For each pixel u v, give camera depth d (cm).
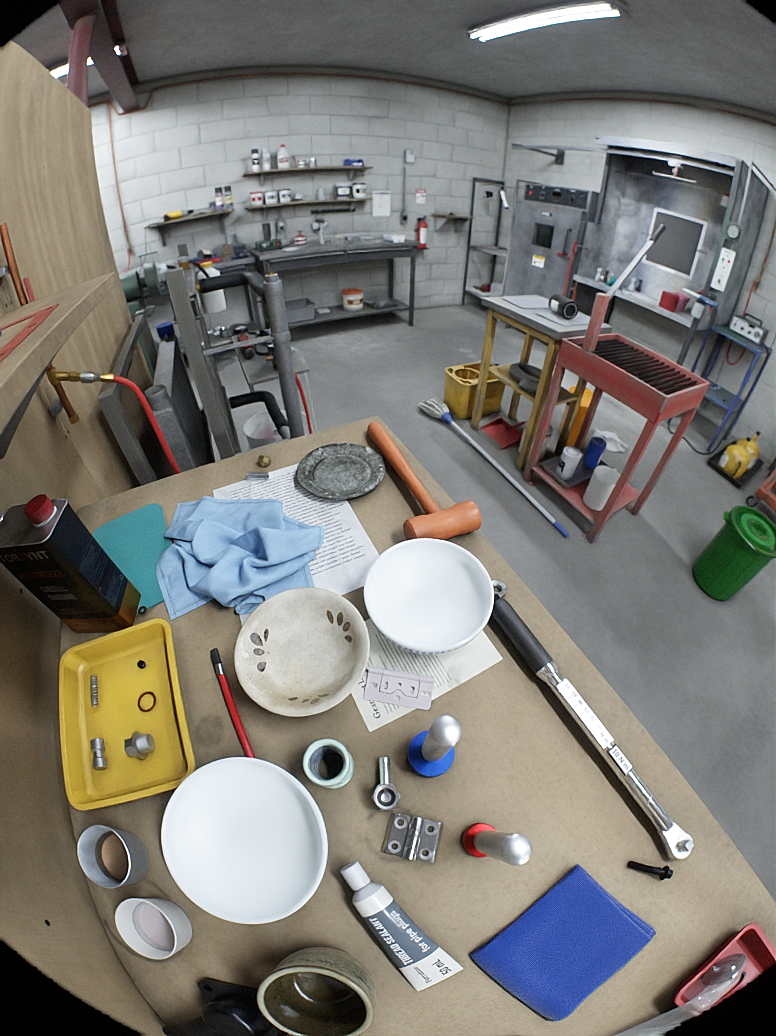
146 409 65.3
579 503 174.0
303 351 330.7
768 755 87.4
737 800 78.7
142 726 32.9
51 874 14.7
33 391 33.5
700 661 122.2
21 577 30.7
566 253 279.5
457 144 315.8
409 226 362.7
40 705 29.3
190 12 78.9
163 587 46.6
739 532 123.6
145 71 137.1
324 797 30.3
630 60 129.8
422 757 31.6
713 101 133.9
